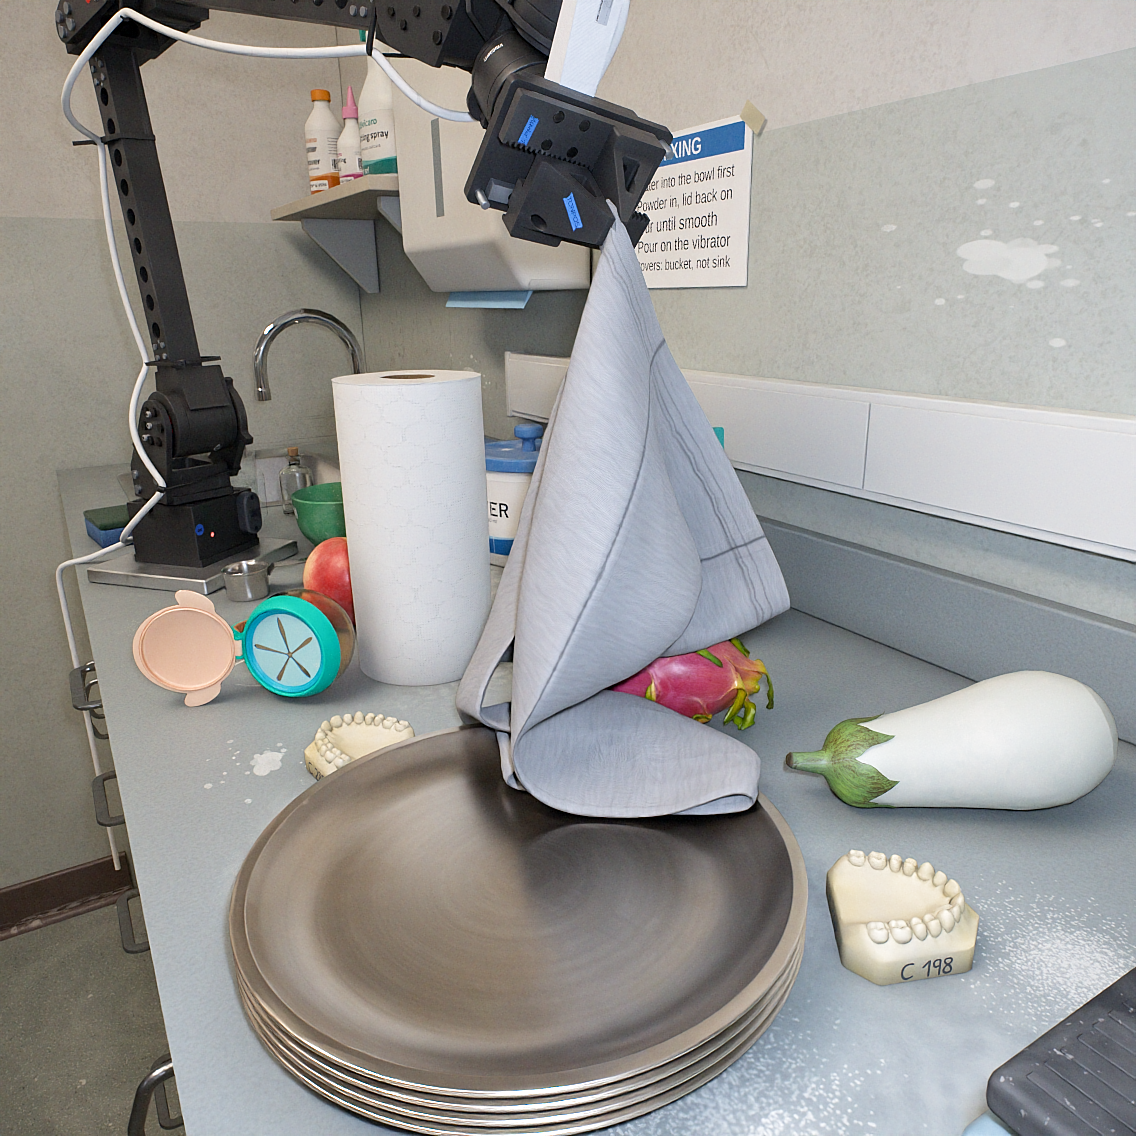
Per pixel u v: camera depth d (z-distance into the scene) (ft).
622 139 1.500
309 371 5.737
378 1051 1.011
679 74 2.789
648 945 1.205
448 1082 0.949
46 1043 4.781
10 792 5.432
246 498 3.153
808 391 2.430
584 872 1.358
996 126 1.942
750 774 1.475
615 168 1.501
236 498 3.158
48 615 5.296
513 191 1.565
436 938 1.226
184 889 1.463
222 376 2.959
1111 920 1.352
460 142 3.234
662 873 1.352
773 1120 1.039
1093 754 1.503
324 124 4.828
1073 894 1.410
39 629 5.290
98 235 4.951
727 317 2.788
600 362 1.457
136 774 1.818
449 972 1.165
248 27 5.081
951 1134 1.019
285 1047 1.047
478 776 1.631
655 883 1.330
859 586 2.421
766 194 2.558
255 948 1.157
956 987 1.229
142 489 3.043
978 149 1.986
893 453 2.208
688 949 1.196
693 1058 0.997
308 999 1.099
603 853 1.402
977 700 1.586
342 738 1.835
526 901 1.296
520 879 1.345
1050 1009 1.190
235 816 1.664
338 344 5.791
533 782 1.495
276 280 5.495
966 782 1.545
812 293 2.472
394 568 2.104
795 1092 1.074
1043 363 1.941
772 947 1.139
